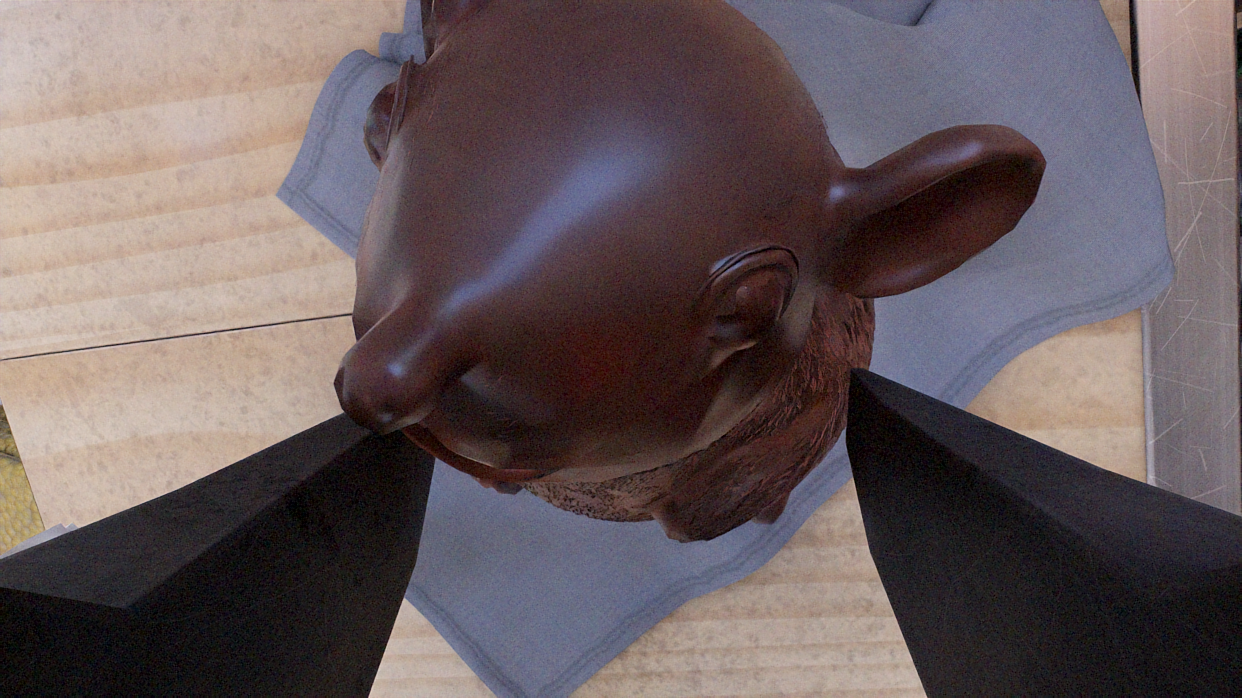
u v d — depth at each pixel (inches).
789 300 2.79
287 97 11.17
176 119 11.55
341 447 3.42
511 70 2.51
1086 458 10.38
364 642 3.59
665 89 2.51
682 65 2.57
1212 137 9.20
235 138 11.46
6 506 27.48
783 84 2.81
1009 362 10.27
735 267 2.53
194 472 12.95
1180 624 2.13
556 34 2.59
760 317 2.62
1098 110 8.50
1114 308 9.62
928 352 10.13
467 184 2.34
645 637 12.17
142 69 11.46
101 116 11.75
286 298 11.91
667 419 2.81
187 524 2.74
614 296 2.38
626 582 11.94
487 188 2.34
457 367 2.24
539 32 2.60
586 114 2.42
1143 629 2.27
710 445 3.39
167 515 2.81
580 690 12.60
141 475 13.15
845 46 7.78
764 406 3.77
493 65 2.57
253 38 11.06
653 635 12.13
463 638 12.65
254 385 12.36
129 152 11.81
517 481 2.81
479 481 6.05
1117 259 9.28
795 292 2.90
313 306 11.86
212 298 12.13
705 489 4.29
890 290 3.35
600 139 2.40
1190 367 9.82
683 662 12.15
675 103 2.50
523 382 2.36
